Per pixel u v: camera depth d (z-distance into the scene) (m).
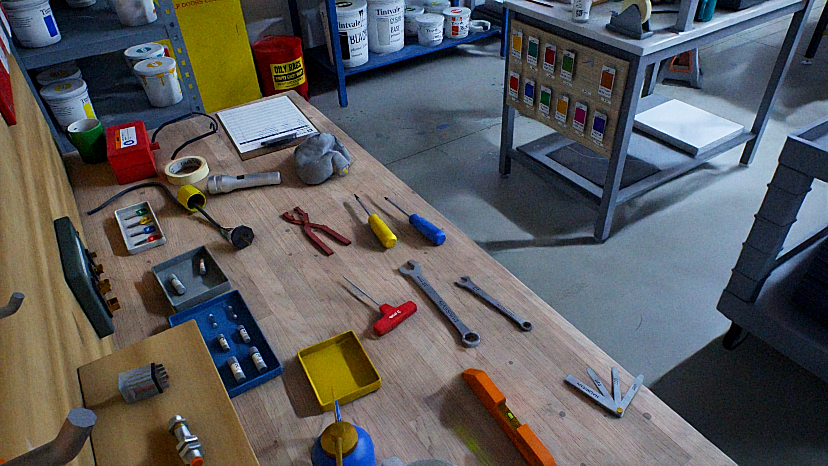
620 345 2.051
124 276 1.110
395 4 3.728
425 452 0.785
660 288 2.270
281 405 0.857
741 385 1.894
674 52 2.077
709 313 2.153
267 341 0.937
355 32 3.603
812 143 1.478
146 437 0.542
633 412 0.820
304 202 1.284
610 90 2.096
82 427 0.117
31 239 0.667
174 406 0.568
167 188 1.345
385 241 1.126
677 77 3.734
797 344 1.716
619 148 2.200
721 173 2.902
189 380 0.593
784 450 1.706
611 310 2.189
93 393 0.585
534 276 2.360
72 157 1.502
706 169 2.938
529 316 0.977
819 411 1.804
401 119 3.547
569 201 2.770
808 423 1.773
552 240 2.540
